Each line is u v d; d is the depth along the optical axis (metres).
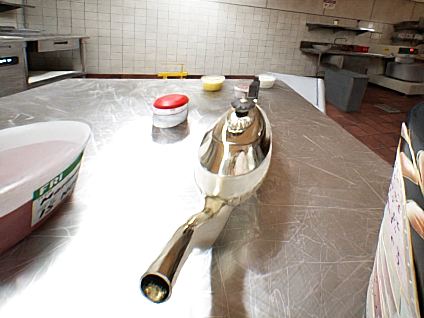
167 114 0.267
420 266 0.051
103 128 0.259
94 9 2.126
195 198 0.161
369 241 0.137
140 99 0.373
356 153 0.245
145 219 0.140
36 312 0.092
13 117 0.269
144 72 2.411
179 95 0.307
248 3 2.612
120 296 0.099
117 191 0.162
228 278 0.110
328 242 0.134
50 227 0.130
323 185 0.186
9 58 1.250
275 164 0.212
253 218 0.147
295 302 0.102
